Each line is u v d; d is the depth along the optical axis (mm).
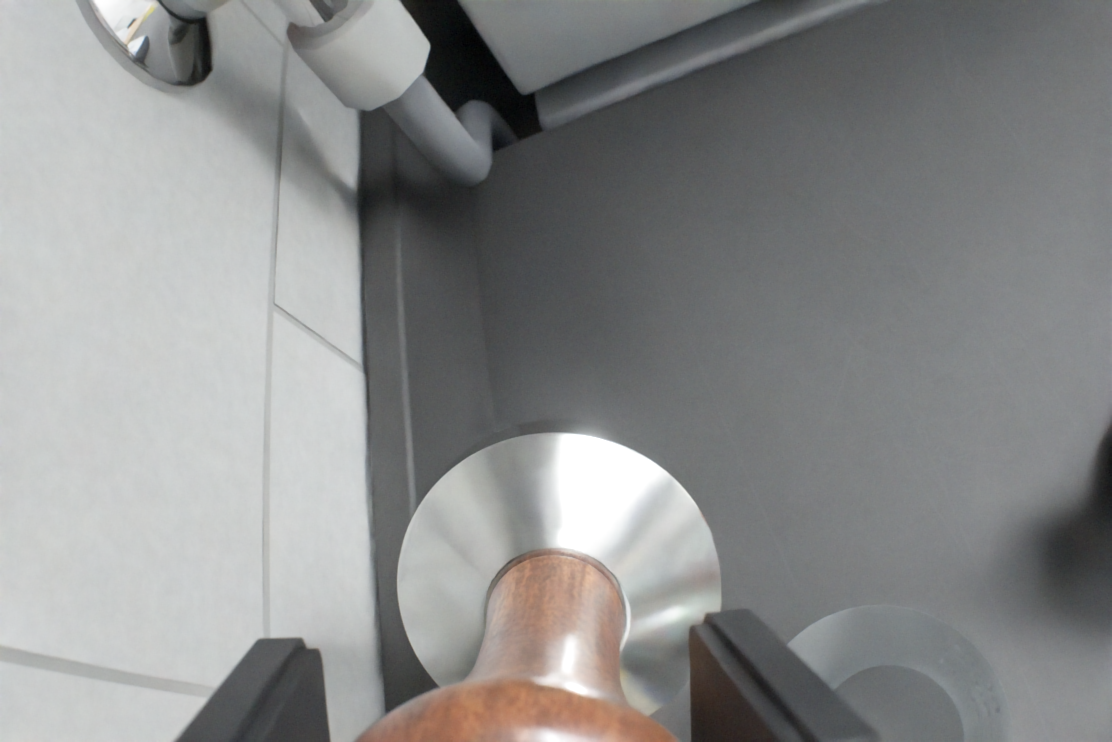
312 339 240
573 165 335
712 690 90
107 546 150
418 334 265
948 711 209
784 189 293
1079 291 237
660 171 317
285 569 197
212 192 214
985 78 277
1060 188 252
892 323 258
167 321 185
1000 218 256
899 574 229
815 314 270
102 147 179
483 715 74
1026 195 255
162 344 181
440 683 155
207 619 168
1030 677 204
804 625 234
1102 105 256
